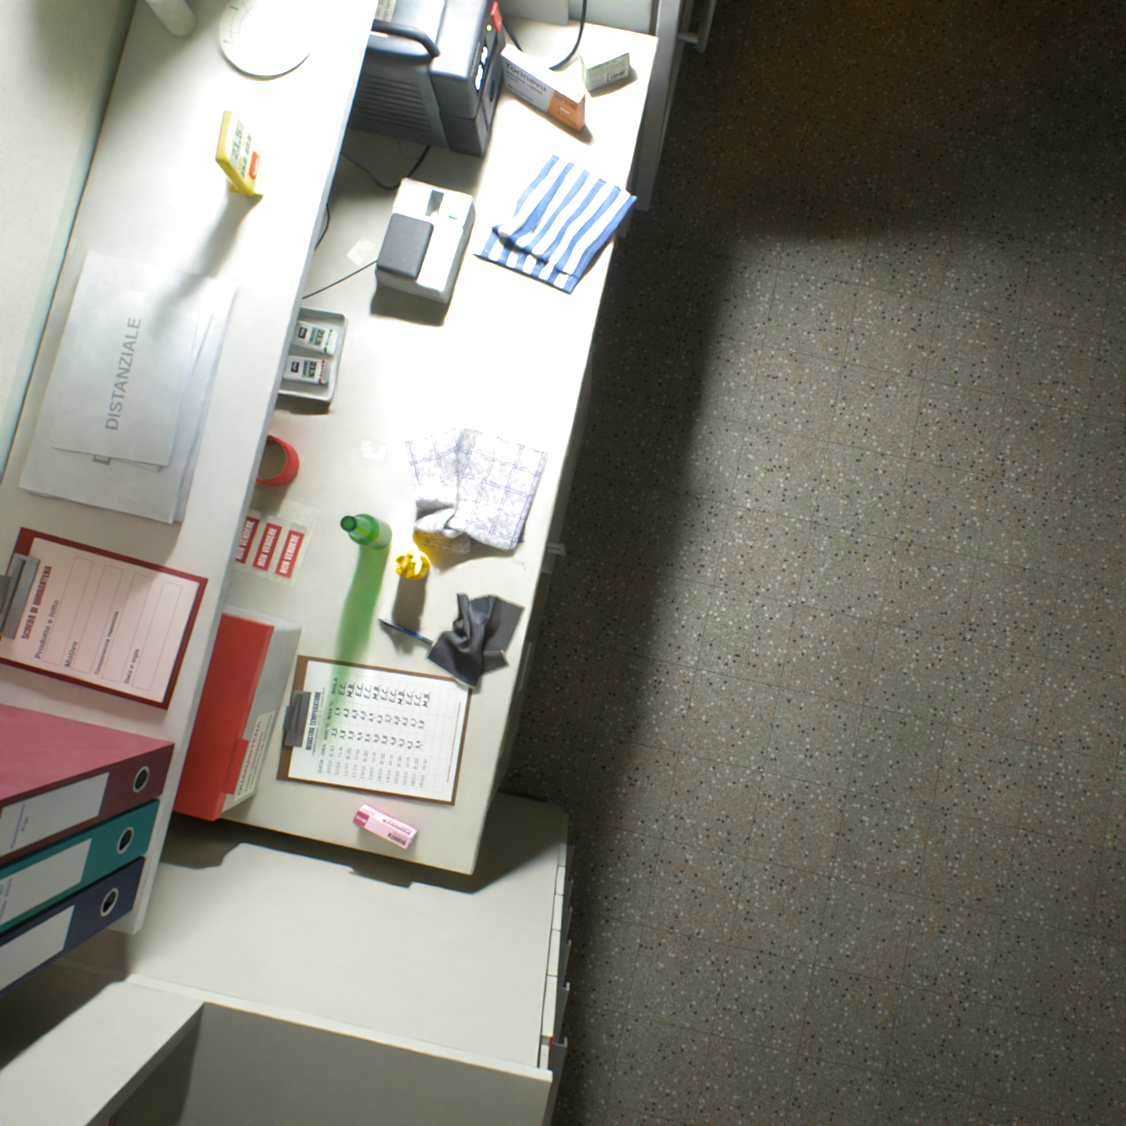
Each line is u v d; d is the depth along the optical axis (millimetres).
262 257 998
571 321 1503
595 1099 2242
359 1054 931
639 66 1544
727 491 2382
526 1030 1026
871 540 2368
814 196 2456
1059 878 2285
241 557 1467
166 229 1002
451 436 1466
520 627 1456
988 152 2465
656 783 2313
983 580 2356
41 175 940
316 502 1477
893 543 2367
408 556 1393
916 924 2276
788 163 2465
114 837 858
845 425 2397
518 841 1811
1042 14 2501
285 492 1479
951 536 2367
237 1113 927
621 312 2429
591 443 2396
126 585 960
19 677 957
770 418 2400
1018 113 2475
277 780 1436
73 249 1000
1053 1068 2242
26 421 982
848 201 2454
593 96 1539
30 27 881
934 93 2482
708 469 2388
